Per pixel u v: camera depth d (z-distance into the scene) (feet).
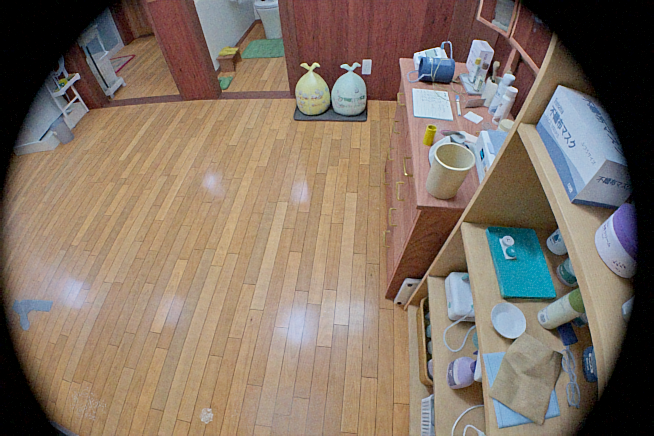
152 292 5.045
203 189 6.370
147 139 7.614
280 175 6.465
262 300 4.857
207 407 3.986
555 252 2.217
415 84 3.794
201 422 3.875
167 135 7.628
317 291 4.890
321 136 7.139
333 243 5.399
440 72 3.602
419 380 3.752
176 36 6.810
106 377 4.239
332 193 6.083
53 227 6.092
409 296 4.339
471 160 2.392
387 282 4.580
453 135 2.828
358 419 3.822
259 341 4.485
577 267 1.080
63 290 5.152
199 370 4.280
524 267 2.185
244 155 6.913
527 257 2.231
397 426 3.736
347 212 5.783
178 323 4.707
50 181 7.057
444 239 3.114
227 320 4.699
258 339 4.503
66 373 4.264
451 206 2.604
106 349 4.494
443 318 3.122
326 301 4.784
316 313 4.682
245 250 5.424
